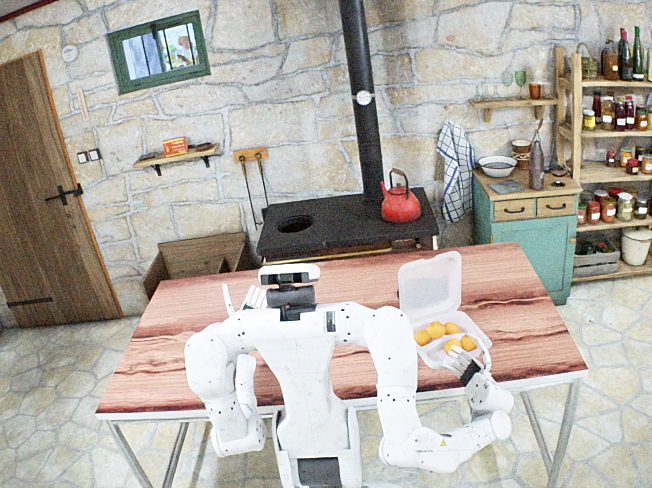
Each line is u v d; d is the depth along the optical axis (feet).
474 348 5.590
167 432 8.814
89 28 8.796
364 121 8.606
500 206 9.157
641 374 8.267
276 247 8.341
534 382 5.195
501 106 9.143
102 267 11.567
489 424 4.247
